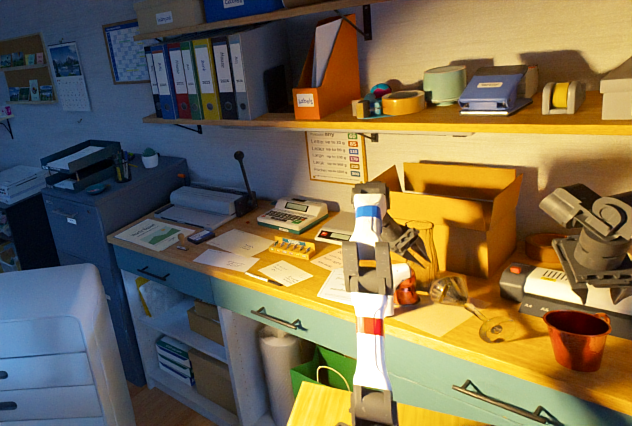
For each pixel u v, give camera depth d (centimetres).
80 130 348.9
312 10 175.2
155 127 291.3
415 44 180.8
